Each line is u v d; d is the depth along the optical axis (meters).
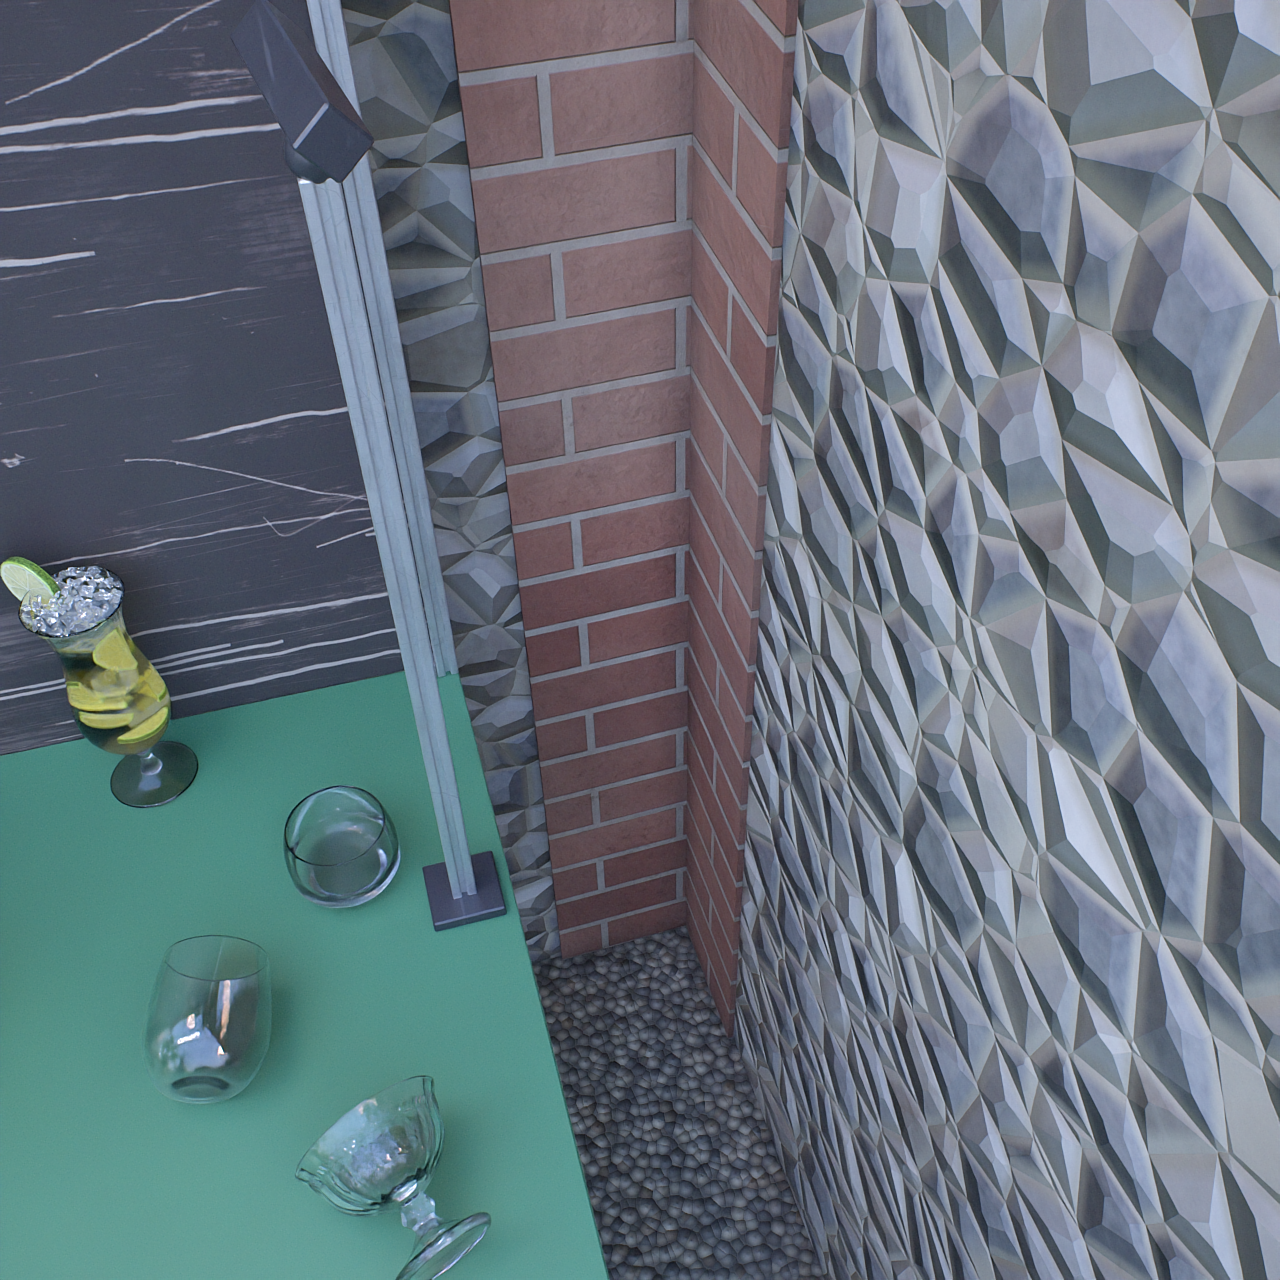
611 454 1.343
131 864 1.170
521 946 1.109
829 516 1.042
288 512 1.151
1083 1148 0.859
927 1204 1.199
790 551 1.154
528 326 1.213
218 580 1.181
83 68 0.870
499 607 1.455
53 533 1.103
